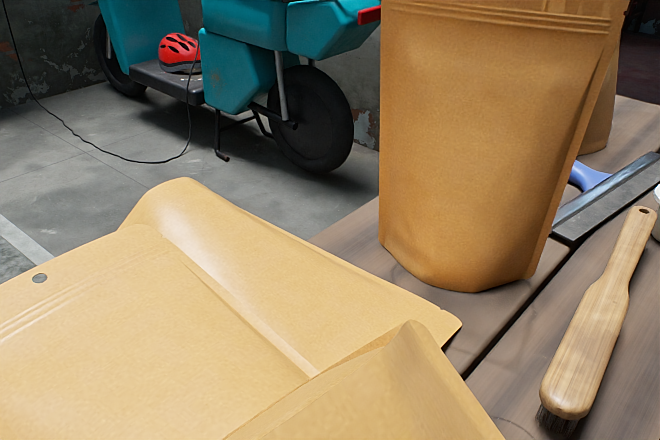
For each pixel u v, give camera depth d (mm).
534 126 407
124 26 2545
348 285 431
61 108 2846
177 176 2307
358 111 2536
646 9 4391
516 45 389
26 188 2190
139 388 273
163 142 2563
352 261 502
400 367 180
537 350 419
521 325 441
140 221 427
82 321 308
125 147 2509
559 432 360
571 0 366
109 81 3033
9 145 2488
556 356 367
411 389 180
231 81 2232
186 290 337
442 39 404
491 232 444
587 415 372
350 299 419
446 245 455
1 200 2112
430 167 440
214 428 254
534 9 375
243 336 313
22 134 2584
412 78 423
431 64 413
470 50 400
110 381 276
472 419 221
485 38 394
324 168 2230
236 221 439
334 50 1919
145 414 260
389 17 414
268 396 273
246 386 277
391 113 451
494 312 452
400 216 483
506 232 444
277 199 2182
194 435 250
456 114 419
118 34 2537
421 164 444
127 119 2760
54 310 312
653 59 3874
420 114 431
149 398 268
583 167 627
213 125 2734
